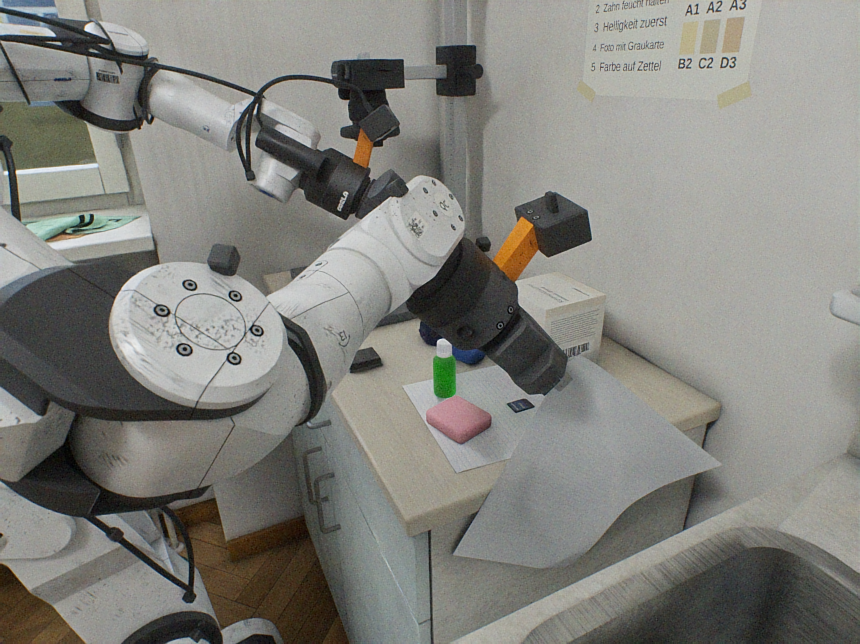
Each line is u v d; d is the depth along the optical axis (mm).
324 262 386
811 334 654
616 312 949
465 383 847
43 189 1338
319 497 1017
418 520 606
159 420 230
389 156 1372
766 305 698
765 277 692
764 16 630
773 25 623
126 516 726
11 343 207
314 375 307
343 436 868
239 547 1594
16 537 532
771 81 638
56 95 729
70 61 718
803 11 592
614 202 902
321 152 815
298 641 1381
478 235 1330
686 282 803
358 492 849
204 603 752
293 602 1481
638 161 840
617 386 616
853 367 618
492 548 677
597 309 846
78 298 232
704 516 860
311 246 1372
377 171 1373
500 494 647
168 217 1208
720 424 799
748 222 698
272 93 1205
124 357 223
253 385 245
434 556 647
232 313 260
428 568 653
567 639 431
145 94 778
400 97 1329
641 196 848
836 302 458
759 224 685
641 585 473
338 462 951
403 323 1044
